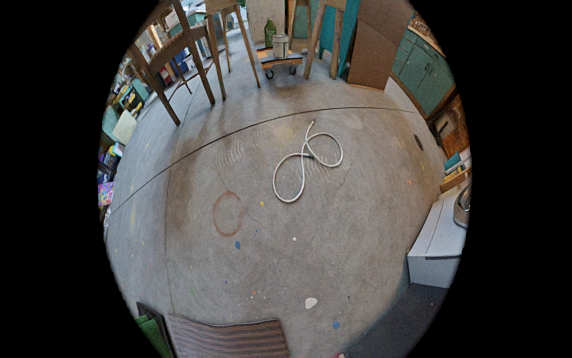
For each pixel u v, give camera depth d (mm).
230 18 3412
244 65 822
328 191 389
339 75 717
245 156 442
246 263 306
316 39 438
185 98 714
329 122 511
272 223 353
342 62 616
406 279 224
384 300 218
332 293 265
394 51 424
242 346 183
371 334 144
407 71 718
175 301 207
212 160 440
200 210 361
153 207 348
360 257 300
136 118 1046
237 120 521
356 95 638
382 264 276
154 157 476
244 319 233
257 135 480
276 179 406
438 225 173
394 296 211
